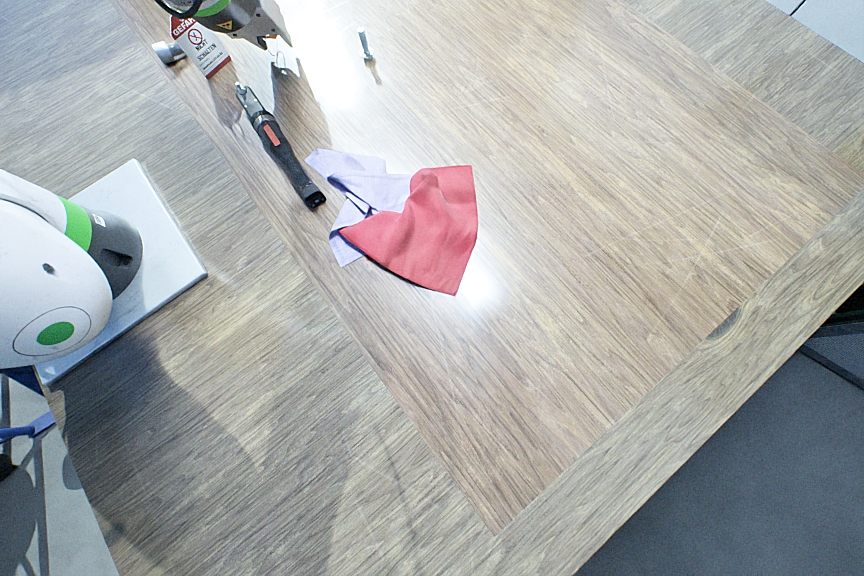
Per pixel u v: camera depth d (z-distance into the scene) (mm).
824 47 557
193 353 469
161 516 415
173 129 575
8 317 247
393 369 449
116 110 592
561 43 584
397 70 585
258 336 471
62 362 463
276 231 512
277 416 441
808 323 440
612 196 502
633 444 412
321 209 519
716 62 559
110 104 596
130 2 662
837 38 607
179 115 582
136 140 572
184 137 569
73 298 285
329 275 489
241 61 608
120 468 433
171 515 415
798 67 548
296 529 405
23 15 668
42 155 573
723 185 498
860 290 1101
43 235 280
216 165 551
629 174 510
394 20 617
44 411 1249
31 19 664
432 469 415
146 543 408
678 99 542
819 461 1088
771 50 560
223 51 591
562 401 428
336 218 513
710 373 430
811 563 1018
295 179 505
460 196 512
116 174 543
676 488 1087
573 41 584
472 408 431
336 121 562
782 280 457
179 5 358
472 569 386
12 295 245
